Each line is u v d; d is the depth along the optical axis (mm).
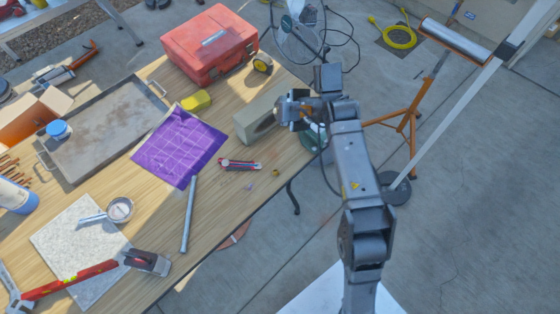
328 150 1663
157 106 1139
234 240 1629
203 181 997
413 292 1511
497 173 1809
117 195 977
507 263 1571
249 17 2482
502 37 2105
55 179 1005
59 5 1784
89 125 1101
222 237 911
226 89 1178
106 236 911
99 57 2287
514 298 1494
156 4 2564
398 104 2055
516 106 2038
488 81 2142
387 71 2194
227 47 1139
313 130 1017
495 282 1529
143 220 937
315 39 1877
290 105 646
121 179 1003
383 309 801
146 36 2389
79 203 961
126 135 1080
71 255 886
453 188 1768
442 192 1757
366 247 519
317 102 684
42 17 1763
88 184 996
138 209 954
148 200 968
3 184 838
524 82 2134
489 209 1707
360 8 2521
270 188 983
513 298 1494
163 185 992
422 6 2383
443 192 1757
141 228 926
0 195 837
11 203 877
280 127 1093
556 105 2039
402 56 2257
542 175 1801
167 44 1151
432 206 1718
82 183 998
